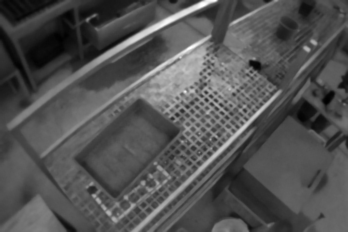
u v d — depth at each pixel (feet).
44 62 8.373
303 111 9.555
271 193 5.379
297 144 6.017
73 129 3.432
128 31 9.475
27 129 7.717
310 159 5.901
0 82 6.691
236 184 6.228
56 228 4.252
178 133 3.617
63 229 4.282
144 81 4.061
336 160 9.524
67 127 8.094
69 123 8.172
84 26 8.636
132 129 3.618
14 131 2.340
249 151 8.988
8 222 4.042
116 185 3.223
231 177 8.440
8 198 6.556
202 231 7.486
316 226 8.155
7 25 6.140
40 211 4.312
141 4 9.597
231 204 7.623
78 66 9.264
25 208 4.251
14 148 7.308
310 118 10.184
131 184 3.101
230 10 4.450
